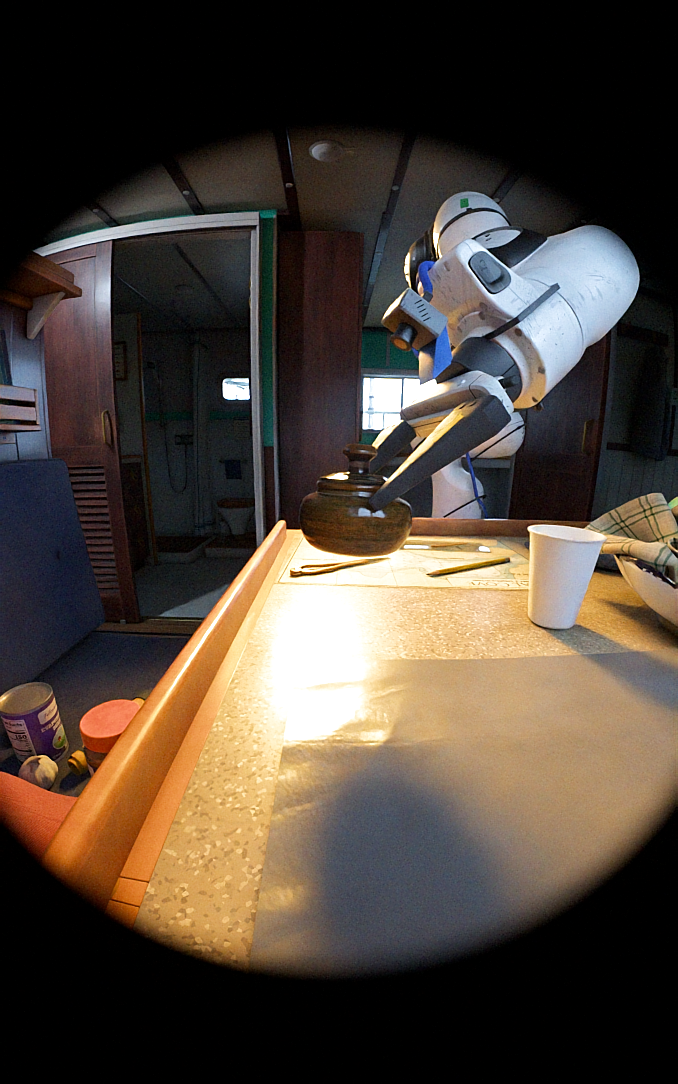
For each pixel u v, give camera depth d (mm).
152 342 3208
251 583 393
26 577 627
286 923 113
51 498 714
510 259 270
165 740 181
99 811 123
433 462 216
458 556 589
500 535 750
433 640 324
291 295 1654
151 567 2894
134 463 2634
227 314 2833
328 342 1712
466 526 745
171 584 2537
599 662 282
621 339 1960
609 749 191
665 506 361
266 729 215
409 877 131
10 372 656
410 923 113
